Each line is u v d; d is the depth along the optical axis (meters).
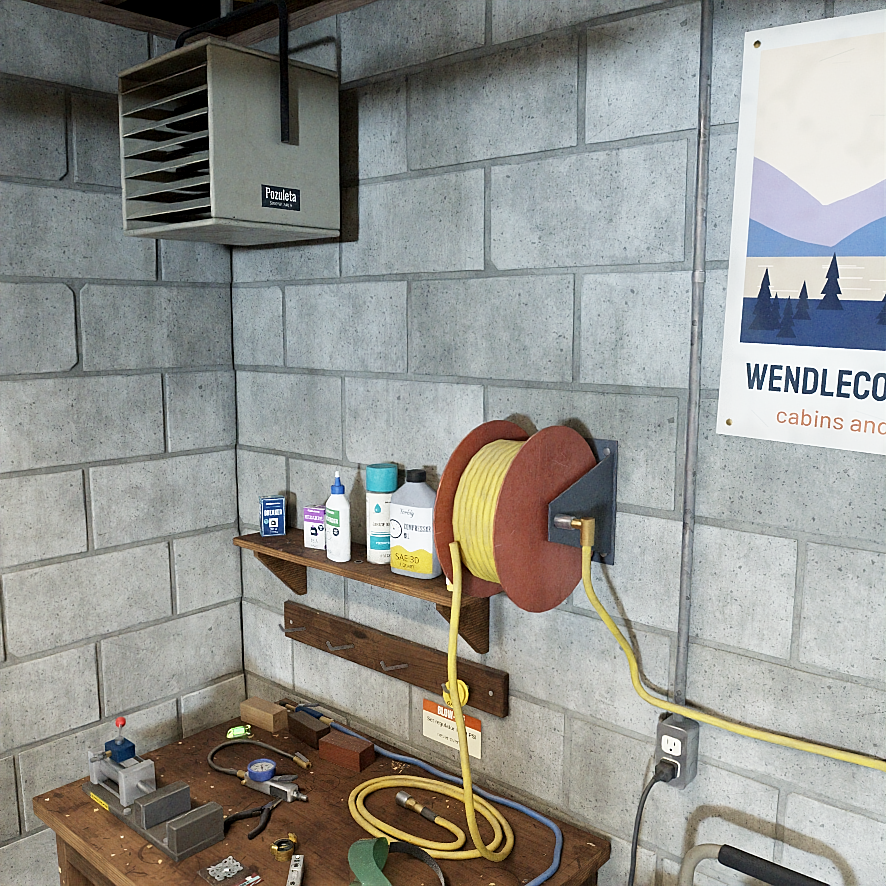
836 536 1.254
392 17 1.712
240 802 1.676
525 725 1.683
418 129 1.698
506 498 1.274
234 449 2.213
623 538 1.491
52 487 1.862
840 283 1.208
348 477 1.945
